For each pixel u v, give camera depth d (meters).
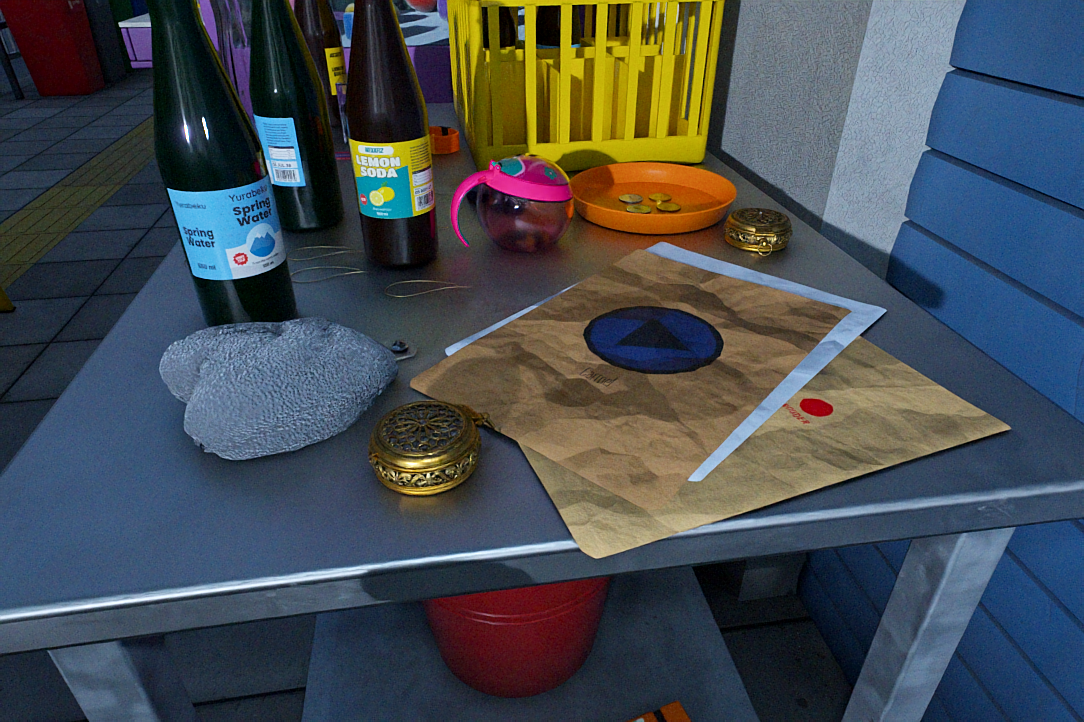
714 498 0.345
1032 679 0.714
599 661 0.858
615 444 0.379
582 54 0.927
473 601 0.694
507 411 0.407
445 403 0.380
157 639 0.396
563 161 0.811
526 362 0.452
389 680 0.838
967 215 0.740
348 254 0.615
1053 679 0.689
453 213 0.596
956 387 0.431
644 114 0.893
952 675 0.829
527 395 0.420
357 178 0.558
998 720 0.766
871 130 0.781
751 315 0.505
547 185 0.581
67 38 4.705
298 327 0.387
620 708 0.806
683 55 0.863
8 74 4.698
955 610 0.453
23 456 0.381
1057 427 0.396
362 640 0.885
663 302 0.525
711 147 1.139
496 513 0.340
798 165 0.875
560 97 0.772
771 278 0.563
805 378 0.434
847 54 0.757
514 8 1.049
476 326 0.502
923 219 0.811
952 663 0.828
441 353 0.470
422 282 0.565
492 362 0.451
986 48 0.701
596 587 0.739
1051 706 0.694
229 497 0.352
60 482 0.362
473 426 0.364
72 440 0.392
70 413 0.414
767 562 1.151
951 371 0.447
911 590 0.465
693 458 0.367
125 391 0.434
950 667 0.832
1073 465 0.369
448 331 0.496
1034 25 0.644
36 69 4.779
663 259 0.594
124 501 0.350
